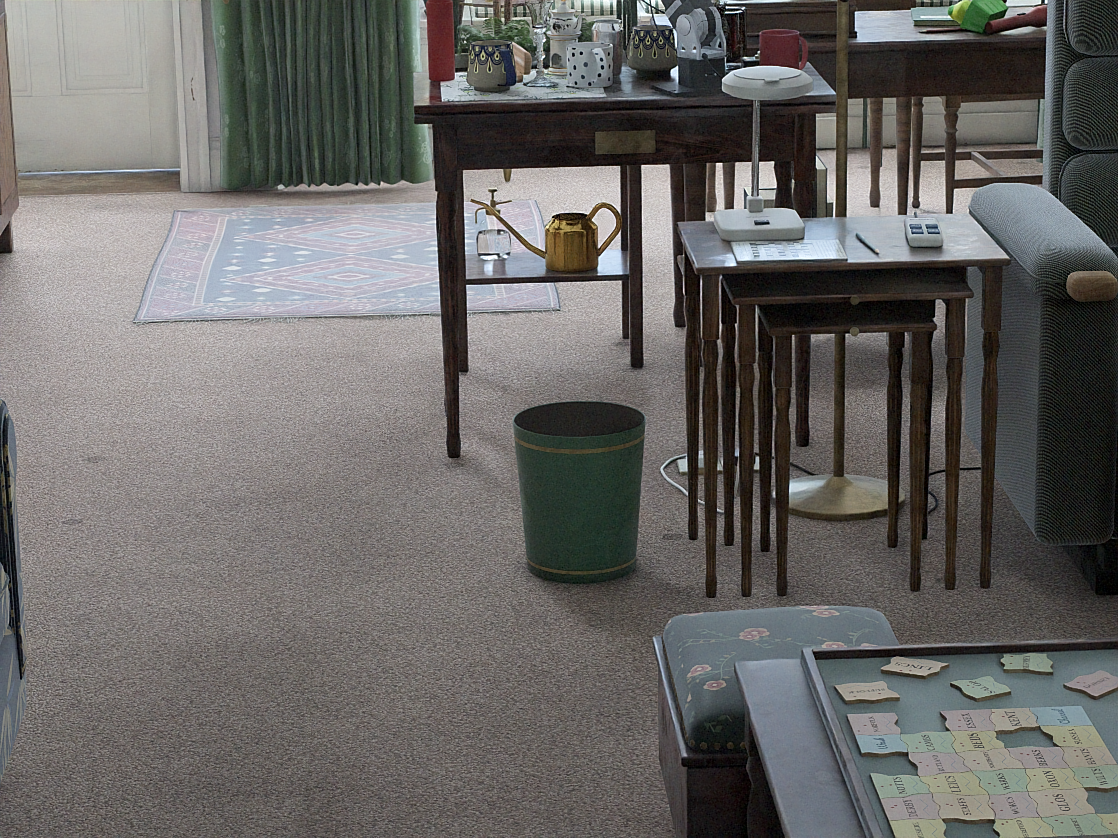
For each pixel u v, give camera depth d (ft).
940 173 28.763
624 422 17.342
